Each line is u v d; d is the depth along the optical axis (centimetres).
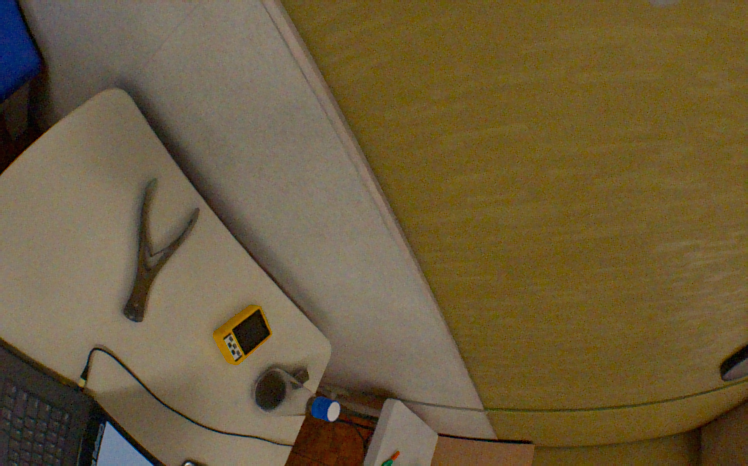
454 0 20.5
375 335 75.7
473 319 57.6
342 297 64.9
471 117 28.7
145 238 37.2
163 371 37.6
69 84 38.9
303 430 157.3
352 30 25.3
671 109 18.2
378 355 87.4
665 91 17.4
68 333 25.4
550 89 23.4
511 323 54.9
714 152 17.6
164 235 41.0
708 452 78.0
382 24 24.1
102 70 34.6
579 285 41.1
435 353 74.1
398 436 104.9
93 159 30.5
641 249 31.6
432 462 184.0
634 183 26.0
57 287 25.1
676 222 26.2
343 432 190.3
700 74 13.7
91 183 30.4
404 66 26.8
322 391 171.7
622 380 62.6
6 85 24.4
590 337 50.8
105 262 32.0
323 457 168.1
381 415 102.3
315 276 61.6
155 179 38.5
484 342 63.9
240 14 25.2
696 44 12.0
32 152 21.6
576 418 101.0
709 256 26.2
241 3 24.2
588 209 31.2
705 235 24.7
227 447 44.2
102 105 30.8
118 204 34.3
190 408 40.1
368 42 25.9
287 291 71.9
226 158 43.1
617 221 30.5
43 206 23.8
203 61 30.8
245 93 33.3
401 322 65.6
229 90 33.4
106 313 31.2
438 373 85.8
